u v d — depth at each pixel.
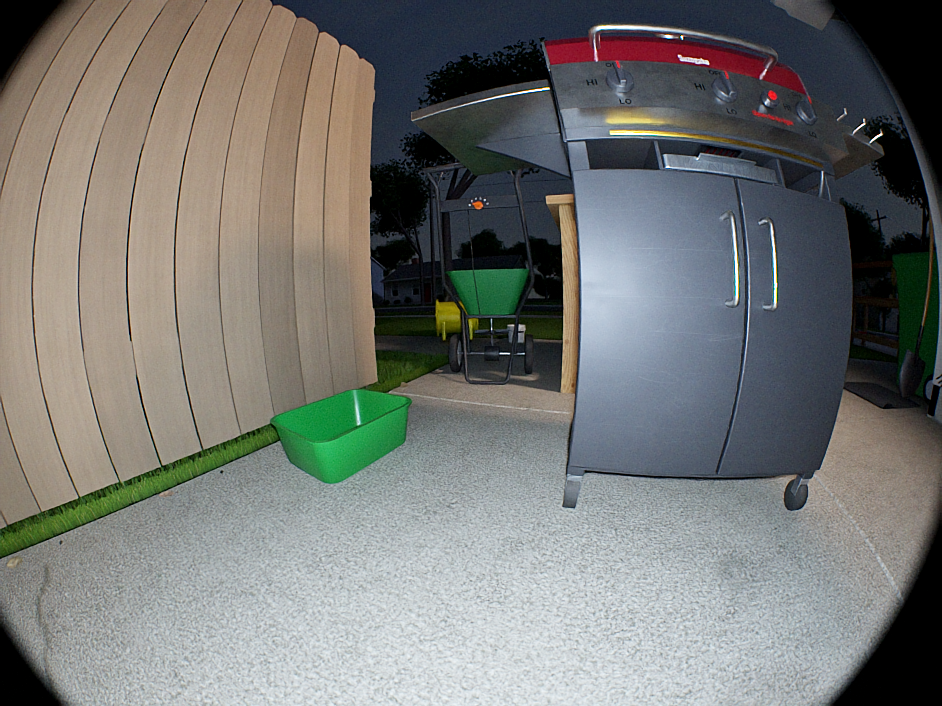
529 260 1.311
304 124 0.859
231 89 0.544
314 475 0.653
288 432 0.636
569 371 1.230
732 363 0.335
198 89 0.446
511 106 0.484
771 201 0.244
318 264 1.053
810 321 0.240
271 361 0.904
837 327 0.202
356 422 0.979
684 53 0.234
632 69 0.264
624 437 0.441
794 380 0.270
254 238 0.792
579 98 0.322
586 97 0.316
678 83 0.236
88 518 0.267
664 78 0.244
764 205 0.254
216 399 0.711
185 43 0.310
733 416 0.343
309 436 0.817
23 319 0.169
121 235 0.401
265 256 0.845
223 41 0.419
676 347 0.381
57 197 0.195
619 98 0.293
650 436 0.419
